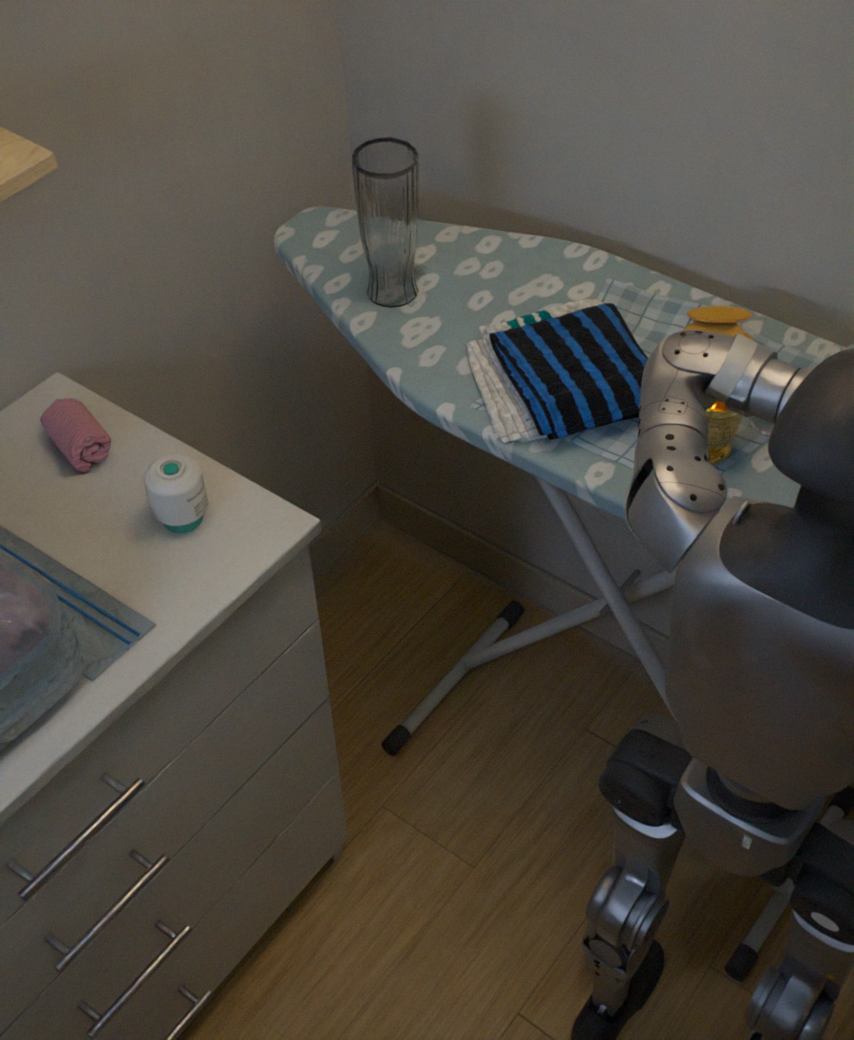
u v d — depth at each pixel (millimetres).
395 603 2586
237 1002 2081
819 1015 1652
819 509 1114
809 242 1717
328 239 1885
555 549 2451
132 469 1681
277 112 1954
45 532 1614
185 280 1952
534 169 1920
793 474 1029
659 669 1987
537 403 1594
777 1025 1654
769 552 1139
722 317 1653
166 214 1861
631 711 2412
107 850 1591
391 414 2505
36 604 1375
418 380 1690
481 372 1679
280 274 2127
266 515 1625
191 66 1780
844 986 2082
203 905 1861
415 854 2235
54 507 1641
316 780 1977
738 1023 2046
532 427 1607
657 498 1215
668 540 1216
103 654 1493
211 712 1640
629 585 1996
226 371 2125
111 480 1669
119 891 1658
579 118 1817
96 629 1516
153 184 1817
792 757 1255
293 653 1742
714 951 2119
